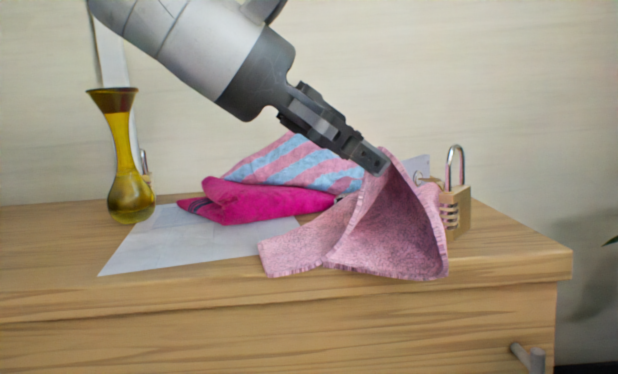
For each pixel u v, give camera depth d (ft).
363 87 2.449
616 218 2.652
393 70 2.437
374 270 1.168
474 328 1.315
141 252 1.473
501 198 2.603
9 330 1.266
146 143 2.470
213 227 1.727
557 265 1.241
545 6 2.397
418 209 1.278
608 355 2.835
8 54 2.353
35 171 2.480
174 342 1.291
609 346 2.822
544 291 1.299
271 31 1.042
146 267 1.325
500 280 1.244
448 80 2.457
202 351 1.300
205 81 1.005
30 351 1.282
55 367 1.294
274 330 1.294
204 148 2.487
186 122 2.455
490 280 1.243
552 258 1.236
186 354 1.300
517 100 2.492
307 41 2.391
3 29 2.327
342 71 2.429
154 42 0.959
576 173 2.588
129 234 1.708
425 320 1.304
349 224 1.230
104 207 2.262
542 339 1.330
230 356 1.306
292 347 1.307
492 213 1.659
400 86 2.455
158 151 2.481
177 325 1.281
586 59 2.460
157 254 1.441
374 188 1.287
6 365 1.288
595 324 2.788
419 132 2.510
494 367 1.343
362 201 1.240
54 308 1.216
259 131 2.478
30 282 1.268
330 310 1.288
